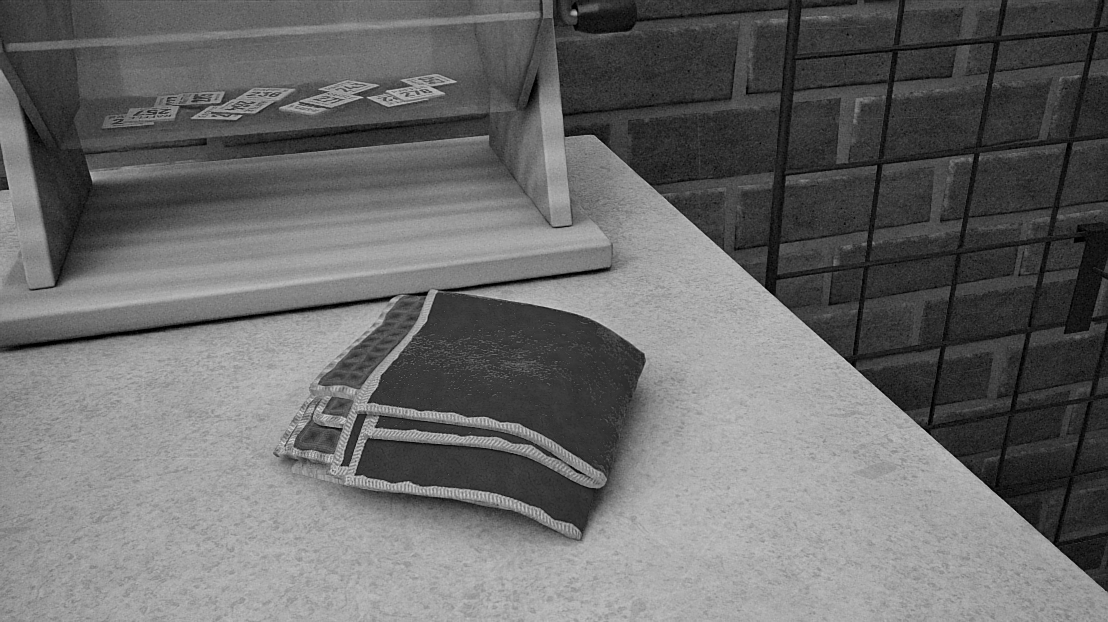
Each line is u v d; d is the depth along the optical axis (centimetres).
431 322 47.6
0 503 42.4
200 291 55.5
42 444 46.2
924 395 113.9
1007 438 83.8
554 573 37.9
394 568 38.3
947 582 37.2
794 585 37.2
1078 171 106.3
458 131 86.5
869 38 93.2
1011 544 39.1
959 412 116.5
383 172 73.1
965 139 100.8
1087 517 130.1
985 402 117.1
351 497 42.2
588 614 36.0
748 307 57.5
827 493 42.0
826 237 101.5
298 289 56.8
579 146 84.9
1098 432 124.4
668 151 92.6
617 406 43.7
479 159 75.4
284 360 52.8
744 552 38.8
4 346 53.7
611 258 61.5
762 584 37.2
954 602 36.3
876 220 102.1
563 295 59.3
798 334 54.5
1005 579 37.3
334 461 42.2
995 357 114.6
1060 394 119.7
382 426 41.8
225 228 63.8
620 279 61.1
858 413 47.4
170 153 80.9
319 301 57.4
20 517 41.5
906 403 113.6
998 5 95.8
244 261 59.1
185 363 52.7
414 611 36.2
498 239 61.5
